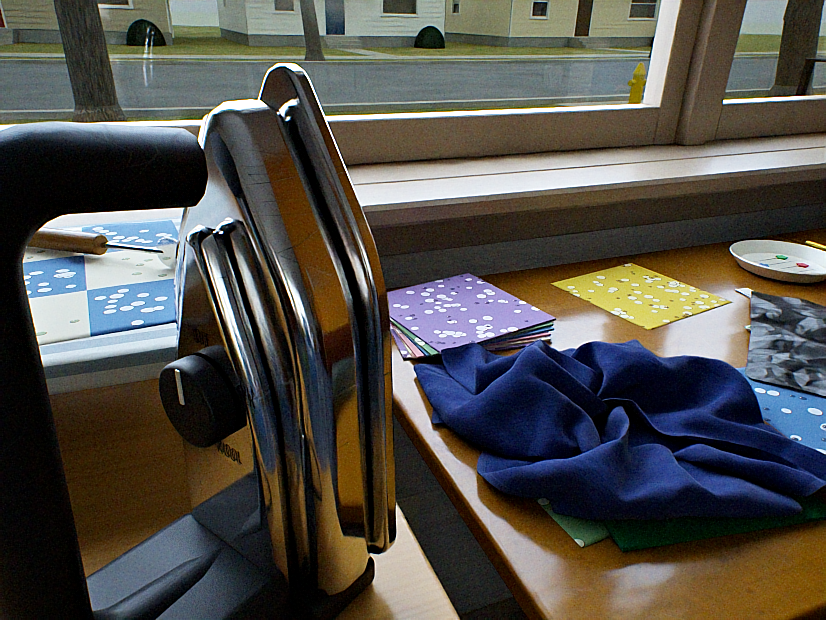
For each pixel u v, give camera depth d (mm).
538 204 695
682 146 944
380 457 257
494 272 822
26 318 169
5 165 154
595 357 472
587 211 821
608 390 442
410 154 810
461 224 757
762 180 809
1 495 176
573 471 344
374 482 265
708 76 911
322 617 261
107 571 256
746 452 395
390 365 243
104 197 174
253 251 211
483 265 811
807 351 522
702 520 354
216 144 205
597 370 472
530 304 622
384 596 283
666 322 591
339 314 221
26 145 158
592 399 415
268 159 209
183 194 193
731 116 984
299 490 243
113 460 365
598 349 466
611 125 908
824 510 365
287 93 222
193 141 194
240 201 208
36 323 348
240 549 264
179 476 353
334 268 222
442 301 593
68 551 196
